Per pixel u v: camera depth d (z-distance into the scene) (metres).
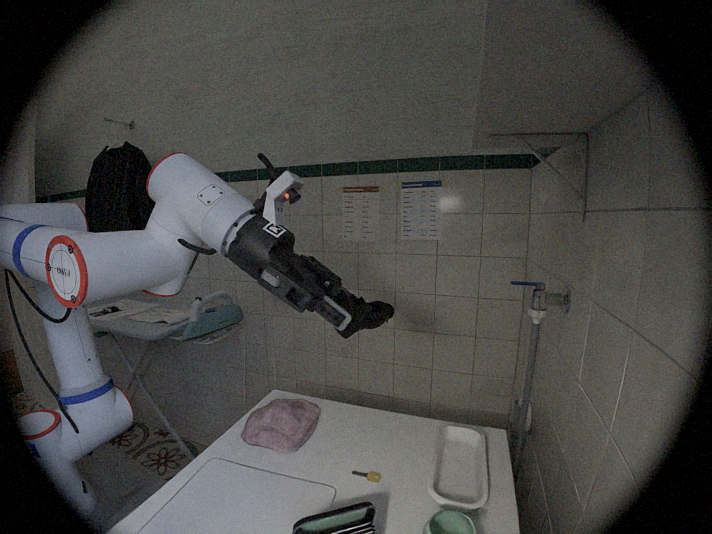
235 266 1.456
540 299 0.626
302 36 1.184
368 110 1.151
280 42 1.217
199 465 0.534
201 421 1.708
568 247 0.629
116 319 1.268
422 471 0.528
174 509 0.433
